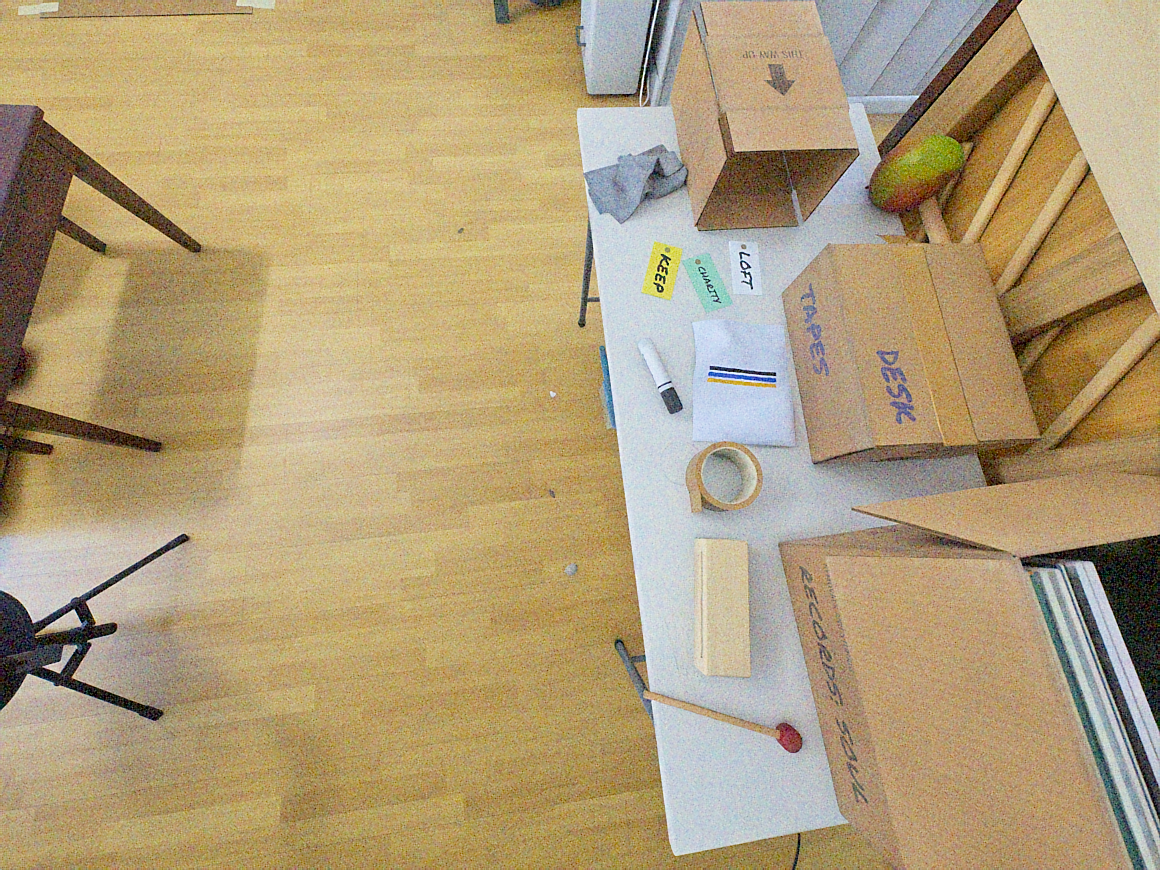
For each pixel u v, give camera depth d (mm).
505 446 1366
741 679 570
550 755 1170
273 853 1075
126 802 1079
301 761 1126
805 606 561
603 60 1594
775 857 1150
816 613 538
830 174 666
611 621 1263
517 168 1626
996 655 307
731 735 553
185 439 1301
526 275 1519
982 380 554
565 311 1496
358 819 1105
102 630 1107
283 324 1411
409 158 1602
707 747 548
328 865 1077
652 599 586
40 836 1051
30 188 983
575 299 1510
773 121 598
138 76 1603
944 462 666
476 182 1598
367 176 1570
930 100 741
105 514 1235
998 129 690
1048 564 315
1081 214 595
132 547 1219
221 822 1083
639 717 1208
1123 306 561
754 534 618
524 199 1595
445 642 1218
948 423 535
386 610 1227
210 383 1347
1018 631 295
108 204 1469
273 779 1112
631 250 718
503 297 1492
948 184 764
